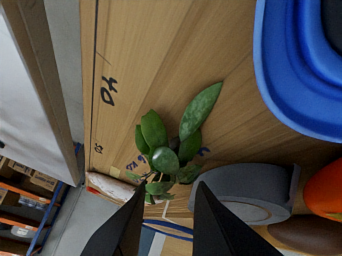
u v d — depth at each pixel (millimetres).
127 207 80
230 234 54
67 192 2106
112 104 119
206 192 78
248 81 75
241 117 93
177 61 77
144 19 66
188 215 236
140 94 102
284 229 179
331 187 84
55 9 611
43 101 115
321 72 57
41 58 97
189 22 62
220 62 71
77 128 1419
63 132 183
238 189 125
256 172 122
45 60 101
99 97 117
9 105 132
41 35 89
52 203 1581
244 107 87
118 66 90
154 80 90
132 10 65
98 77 101
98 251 58
